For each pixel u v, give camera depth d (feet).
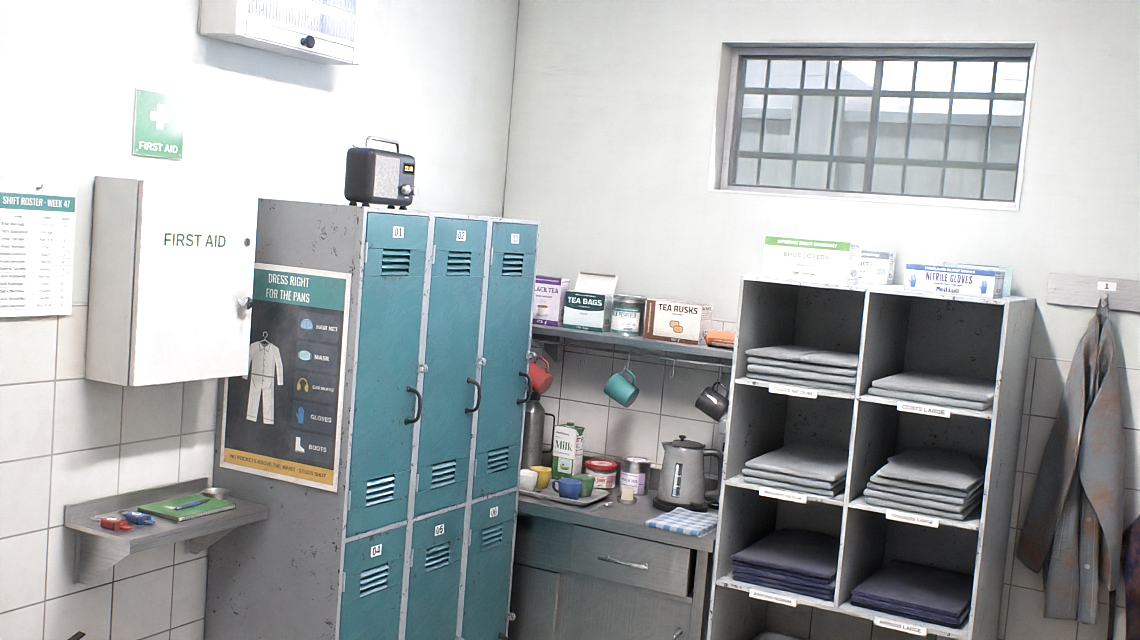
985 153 12.574
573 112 14.165
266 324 10.373
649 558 12.100
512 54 14.455
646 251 13.790
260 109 10.796
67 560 9.453
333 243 10.019
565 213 14.263
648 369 13.821
